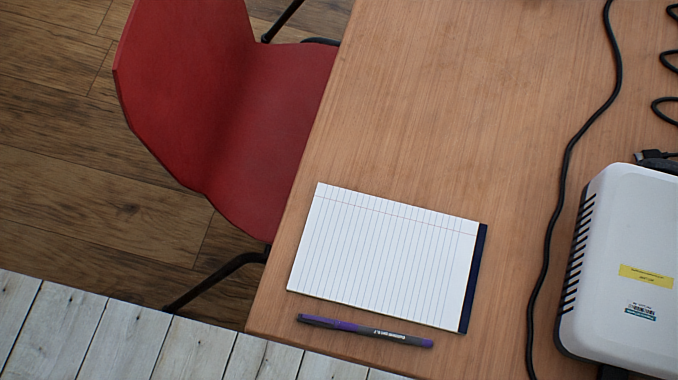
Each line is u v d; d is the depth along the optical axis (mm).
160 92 1173
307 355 845
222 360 835
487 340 1020
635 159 1143
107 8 2033
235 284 1774
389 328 1014
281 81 1486
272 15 2071
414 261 1046
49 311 839
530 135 1147
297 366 839
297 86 1488
